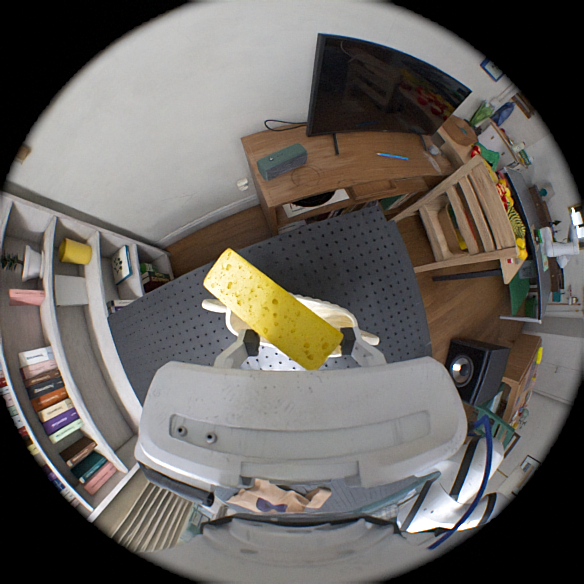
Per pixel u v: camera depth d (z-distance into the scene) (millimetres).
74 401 214
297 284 439
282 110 501
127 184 501
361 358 131
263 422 78
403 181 805
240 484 60
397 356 438
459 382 964
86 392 353
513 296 1027
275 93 403
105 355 494
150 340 431
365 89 298
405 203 1087
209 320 435
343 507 424
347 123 472
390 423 71
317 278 439
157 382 92
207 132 490
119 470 211
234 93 354
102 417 369
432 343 1234
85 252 457
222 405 85
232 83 306
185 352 432
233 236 1230
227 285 143
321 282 439
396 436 64
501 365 718
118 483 145
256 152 575
